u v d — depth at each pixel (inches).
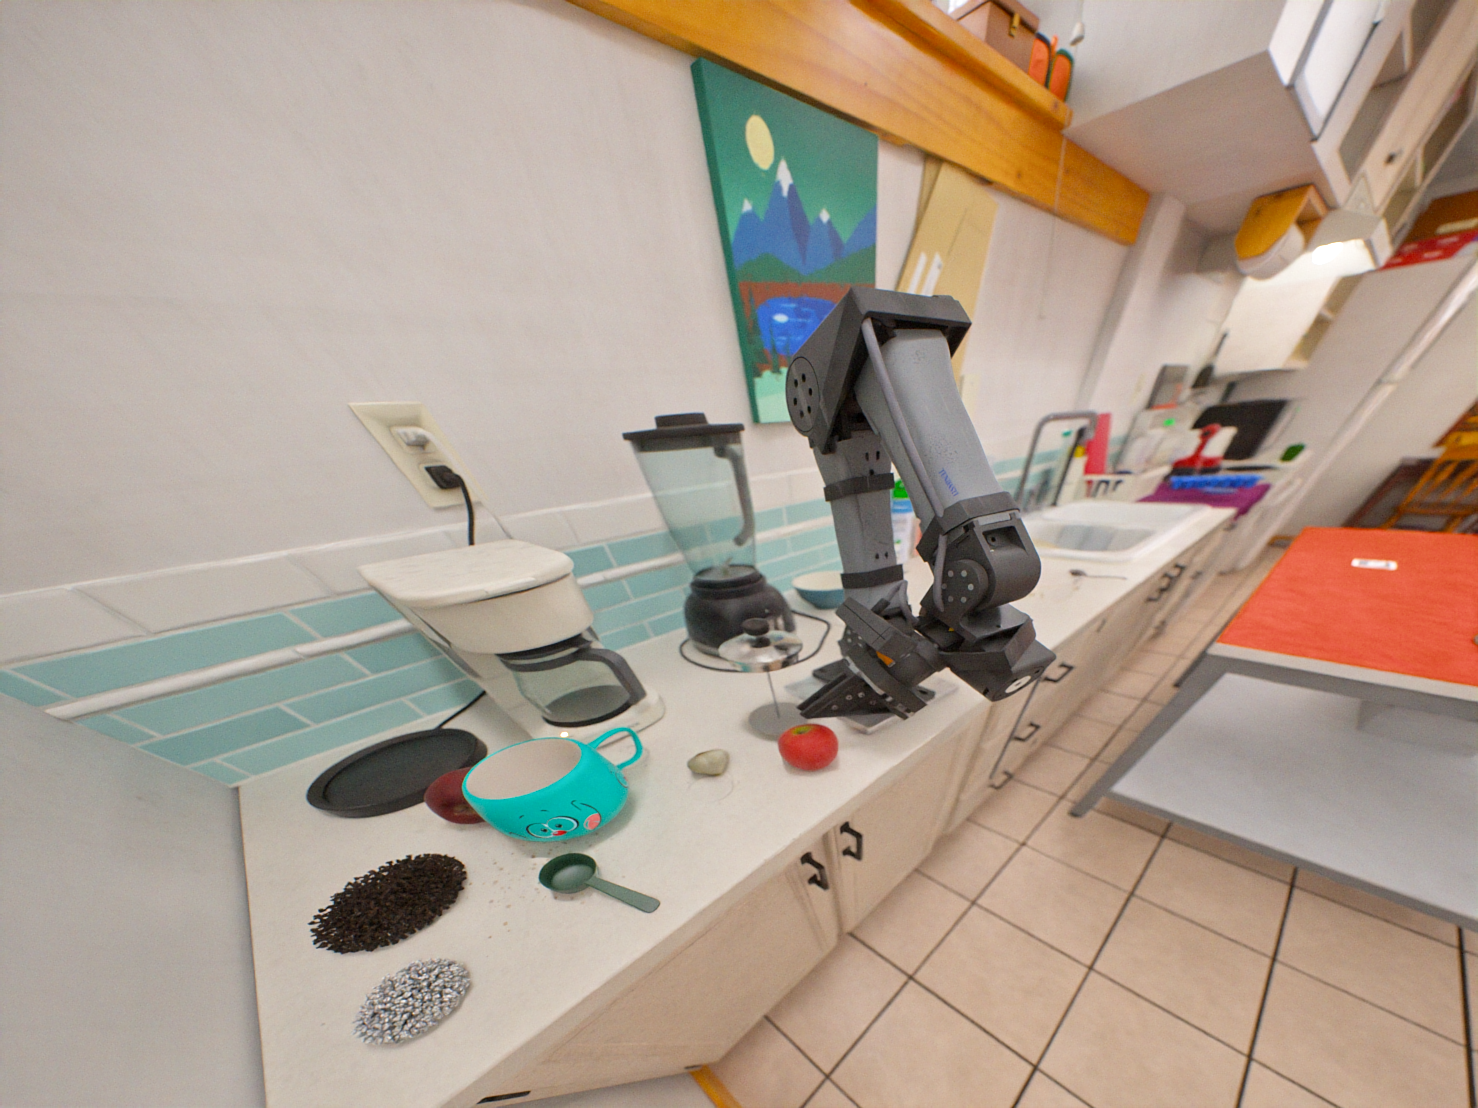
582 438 22.55
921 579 39.61
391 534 19.72
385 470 18.52
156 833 15.03
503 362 19.08
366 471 18.17
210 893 14.57
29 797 12.71
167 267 13.16
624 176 18.40
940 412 11.36
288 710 20.56
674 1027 21.99
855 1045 36.68
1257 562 130.50
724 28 17.51
